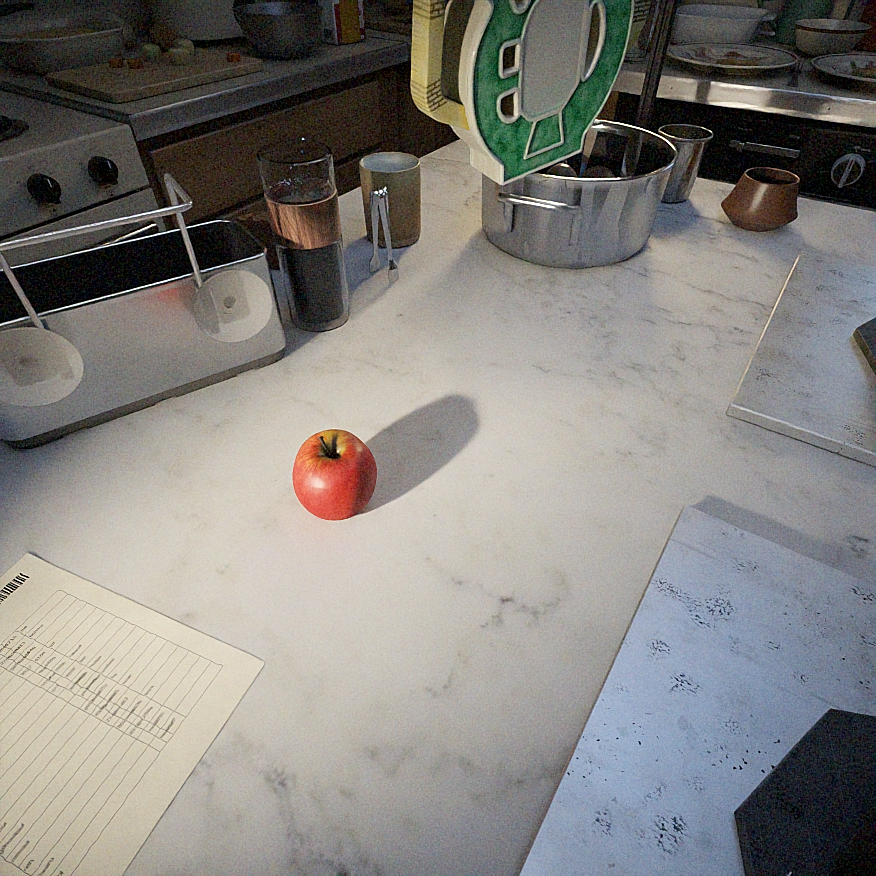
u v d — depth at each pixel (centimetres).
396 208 75.1
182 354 52.7
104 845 29.4
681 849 28.3
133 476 47.9
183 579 40.8
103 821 30.1
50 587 40.2
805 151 116.3
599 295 70.2
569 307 68.2
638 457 49.9
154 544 42.9
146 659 36.5
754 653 35.6
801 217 87.6
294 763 32.2
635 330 64.6
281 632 37.9
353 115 141.5
